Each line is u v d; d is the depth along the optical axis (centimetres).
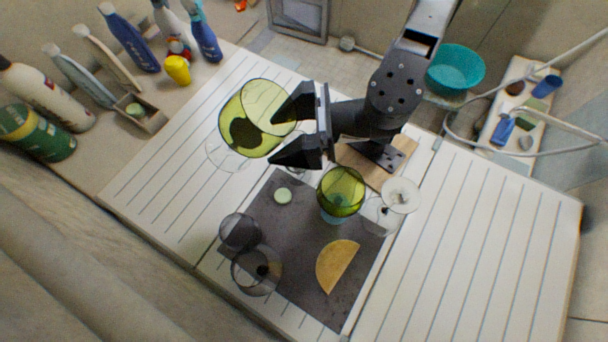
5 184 43.0
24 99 65.1
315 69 162.2
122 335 15.3
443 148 74.5
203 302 49.1
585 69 103.0
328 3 145.7
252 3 184.2
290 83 85.0
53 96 68.1
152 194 70.1
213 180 71.5
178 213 67.9
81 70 68.5
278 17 181.5
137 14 93.5
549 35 112.2
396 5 135.8
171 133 77.9
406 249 63.4
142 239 66.1
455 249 63.2
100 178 73.8
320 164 37.3
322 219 66.5
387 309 58.2
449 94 118.0
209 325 40.4
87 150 77.6
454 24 128.5
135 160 74.4
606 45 98.2
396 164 70.1
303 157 39.1
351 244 61.2
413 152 74.1
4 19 66.6
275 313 58.2
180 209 68.3
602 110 82.0
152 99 85.0
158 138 77.2
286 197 67.3
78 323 22.6
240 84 85.2
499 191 69.0
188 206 68.6
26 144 66.6
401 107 26.8
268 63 88.7
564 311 58.8
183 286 50.7
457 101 119.9
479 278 60.5
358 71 161.1
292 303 59.0
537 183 69.8
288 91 83.7
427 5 39.1
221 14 182.6
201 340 34.0
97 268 17.8
